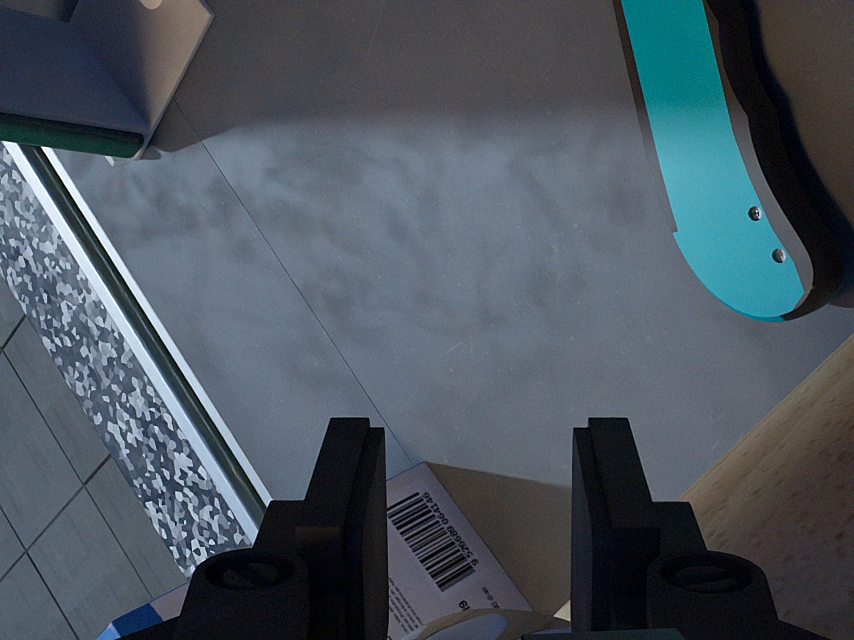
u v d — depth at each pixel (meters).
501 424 0.483
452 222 0.473
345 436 0.183
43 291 0.701
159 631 0.149
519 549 0.494
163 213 0.572
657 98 0.385
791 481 0.264
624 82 0.414
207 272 0.564
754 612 0.139
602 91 0.420
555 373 0.462
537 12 0.428
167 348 0.605
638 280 0.430
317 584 0.157
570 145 0.433
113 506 1.694
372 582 0.171
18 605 1.915
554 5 0.423
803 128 0.382
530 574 0.494
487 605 0.488
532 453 0.478
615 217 0.430
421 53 0.462
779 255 0.374
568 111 0.430
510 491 0.489
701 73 0.375
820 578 0.238
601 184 0.430
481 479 0.497
